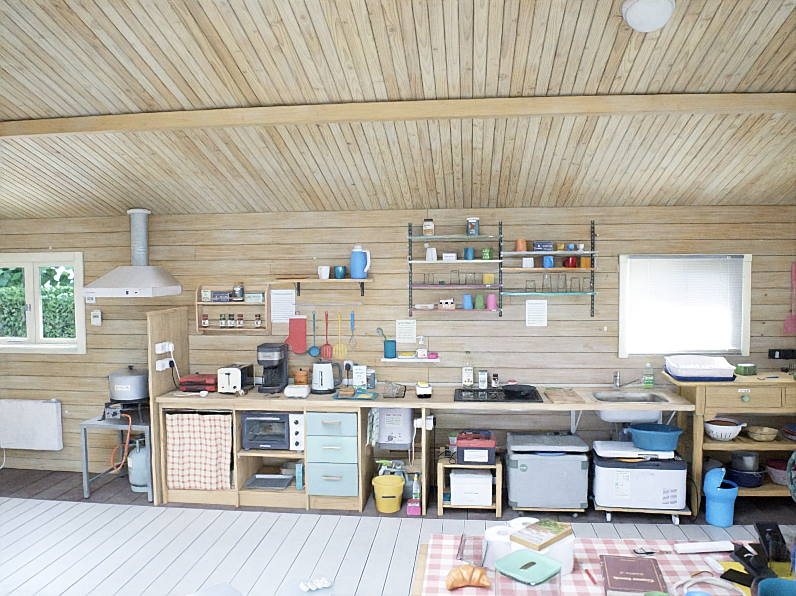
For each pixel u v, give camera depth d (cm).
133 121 326.0
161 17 251.1
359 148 367.5
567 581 176.7
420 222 460.5
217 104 319.1
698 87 292.7
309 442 418.8
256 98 312.9
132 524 398.0
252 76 293.4
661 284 440.1
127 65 284.9
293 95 309.7
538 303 454.0
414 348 465.7
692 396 407.6
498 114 305.5
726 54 265.9
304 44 268.5
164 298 485.0
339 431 416.2
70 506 426.9
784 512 403.6
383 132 346.1
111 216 486.5
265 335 478.0
